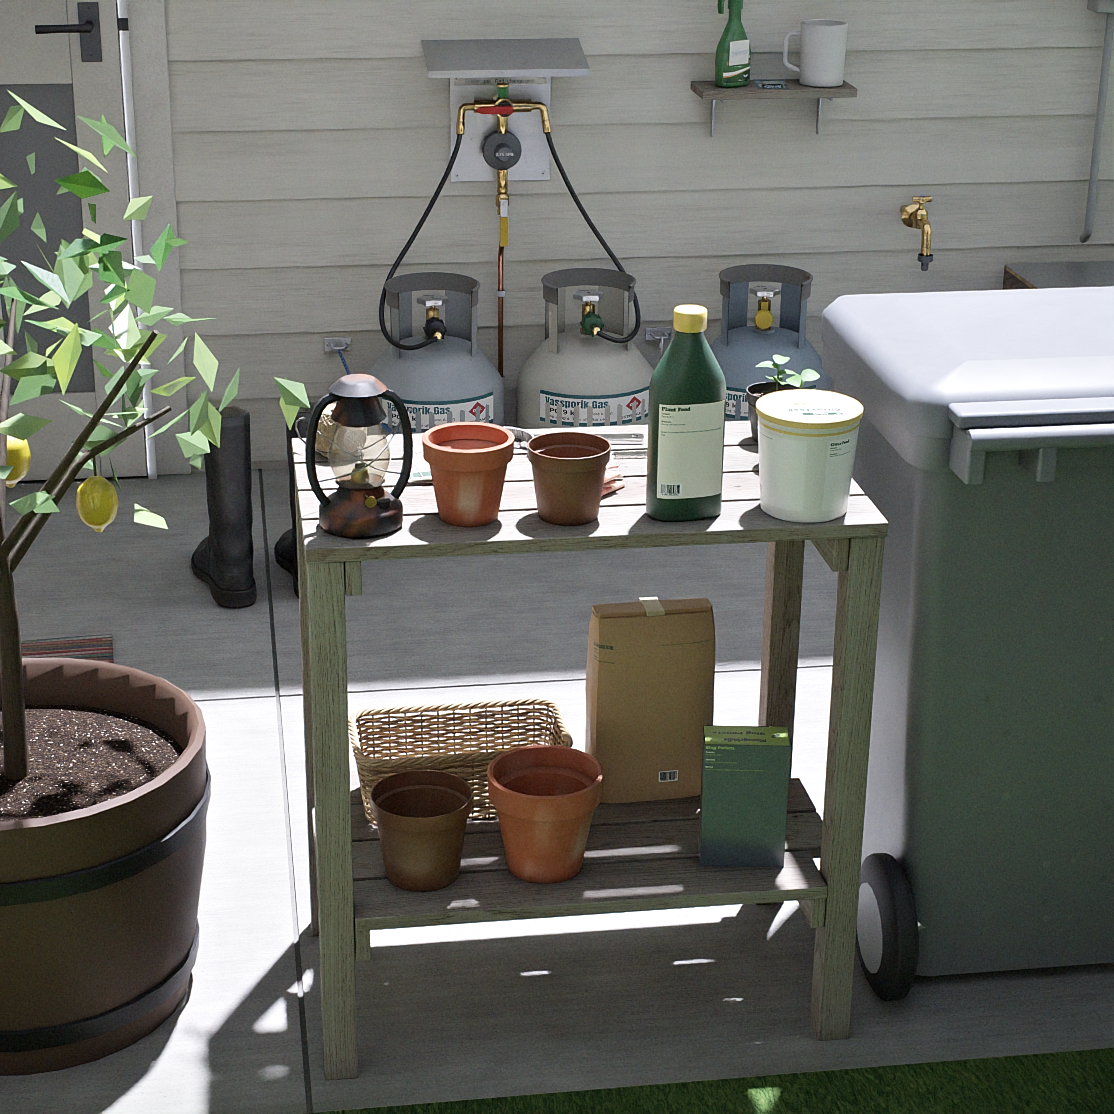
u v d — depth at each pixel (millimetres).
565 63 4599
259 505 4753
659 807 3001
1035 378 2709
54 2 4486
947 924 2987
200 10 4576
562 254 4882
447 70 4543
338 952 2744
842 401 2639
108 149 2602
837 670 2720
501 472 2584
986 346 2804
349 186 4756
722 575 4408
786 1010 2973
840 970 2867
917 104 4876
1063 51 4884
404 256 4831
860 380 2894
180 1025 2926
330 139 4716
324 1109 2758
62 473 2670
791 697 3101
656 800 3020
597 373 4674
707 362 2559
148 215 4701
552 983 3028
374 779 2898
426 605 4251
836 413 2595
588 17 4700
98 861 2711
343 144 4724
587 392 4663
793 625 3059
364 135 4724
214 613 4205
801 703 3861
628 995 3002
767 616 3069
